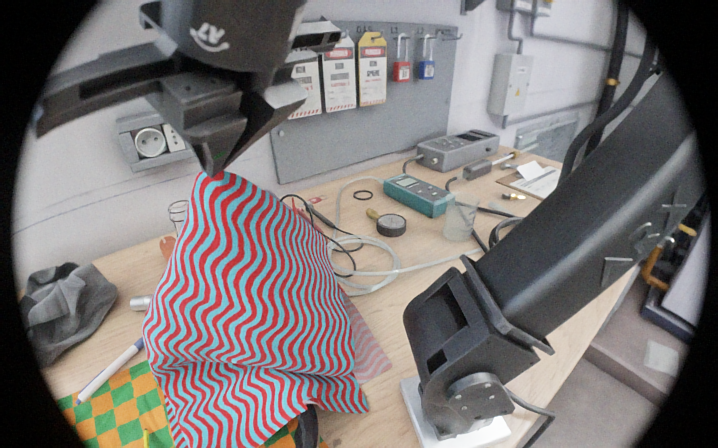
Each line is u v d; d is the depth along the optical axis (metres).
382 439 0.263
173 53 0.107
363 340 0.348
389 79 0.707
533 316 0.166
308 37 0.172
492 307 0.167
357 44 0.617
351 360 0.295
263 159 0.617
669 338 1.187
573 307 0.168
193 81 0.114
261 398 0.260
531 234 0.176
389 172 0.782
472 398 0.181
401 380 0.297
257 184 0.632
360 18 0.606
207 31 0.100
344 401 0.276
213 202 0.205
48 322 0.328
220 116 0.129
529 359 0.183
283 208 0.255
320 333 0.272
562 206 0.167
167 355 0.254
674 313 1.307
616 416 1.027
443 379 0.180
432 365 0.193
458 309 0.202
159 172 0.504
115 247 0.507
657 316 1.248
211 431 0.242
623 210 0.138
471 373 0.181
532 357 0.182
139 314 0.387
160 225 0.544
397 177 0.675
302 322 0.257
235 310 0.230
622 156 0.149
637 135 0.145
